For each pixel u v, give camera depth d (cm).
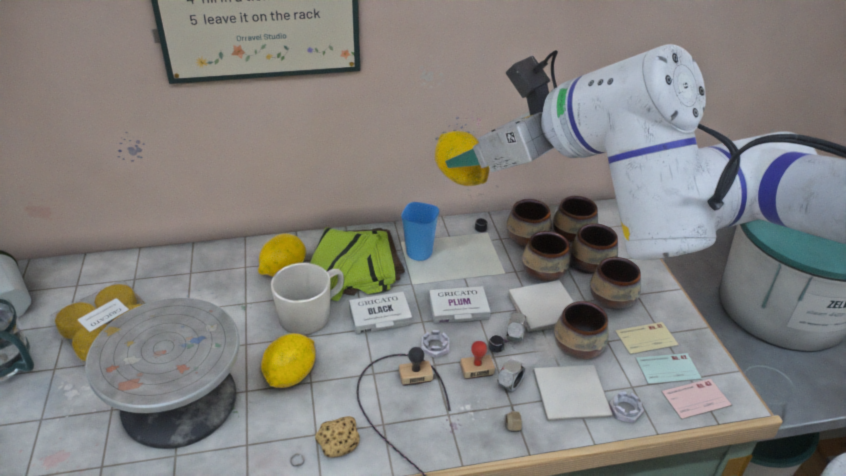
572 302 117.9
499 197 147.7
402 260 136.2
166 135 124.6
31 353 116.0
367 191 140.2
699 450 112.4
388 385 112.2
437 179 141.8
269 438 104.0
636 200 80.3
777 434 120.1
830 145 67.1
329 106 127.3
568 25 126.6
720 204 79.1
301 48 118.7
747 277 131.6
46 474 98.7
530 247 129.3
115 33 112.2
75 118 119.5
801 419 120.8
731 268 137.0
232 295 127.7
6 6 106.7
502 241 141.4
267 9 113.6
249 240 140.1
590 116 83.2
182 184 131.2
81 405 108.0
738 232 133.6
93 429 104.6
